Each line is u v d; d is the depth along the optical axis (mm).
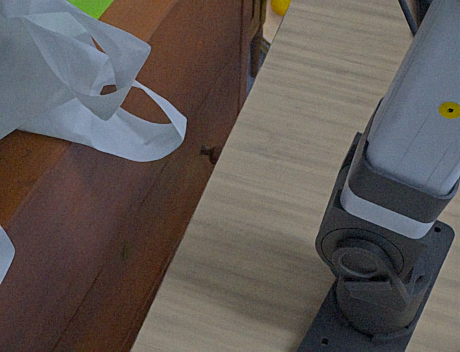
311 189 623
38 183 601
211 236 589
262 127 670
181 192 1053
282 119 677
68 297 766
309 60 733
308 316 543
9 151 620
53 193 657
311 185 626
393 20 777
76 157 680
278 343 528
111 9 750
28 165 610
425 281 486
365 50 744
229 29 1032
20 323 674
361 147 408
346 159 465
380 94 702
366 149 395
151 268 1025
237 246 583
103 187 765
